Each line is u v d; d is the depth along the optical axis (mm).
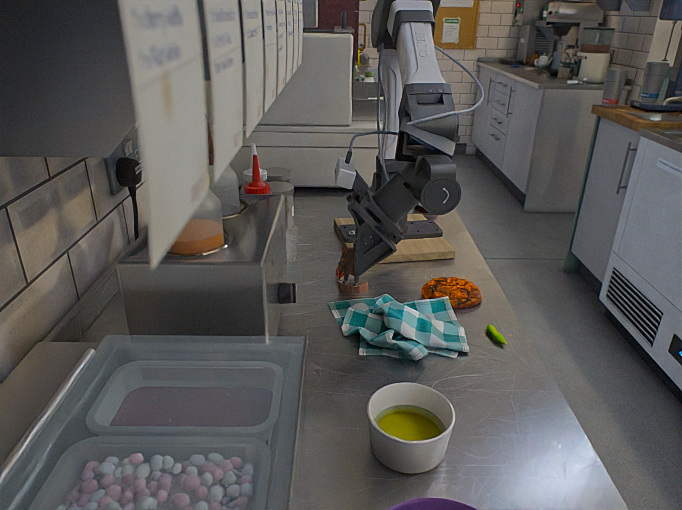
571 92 3441
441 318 780
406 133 733
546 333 2364
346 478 513
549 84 3418
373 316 743
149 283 596
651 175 2082
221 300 606
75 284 742
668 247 1970
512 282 2808
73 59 486
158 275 591
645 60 3280
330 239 1047
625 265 2266
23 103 503
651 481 1618
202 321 619
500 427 579
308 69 1185
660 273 2018
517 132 3905
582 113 3501
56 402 455
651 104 2369
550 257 3103
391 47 896
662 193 2010
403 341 698
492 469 525
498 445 554
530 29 4561
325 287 866
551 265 3004
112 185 842
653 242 2065
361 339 728
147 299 605
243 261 591
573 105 3478
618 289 2317
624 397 1974
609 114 2387
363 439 560
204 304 608
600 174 2546
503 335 744
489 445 554
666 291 1980
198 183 210
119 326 751
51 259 676
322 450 545
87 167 773
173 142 172
